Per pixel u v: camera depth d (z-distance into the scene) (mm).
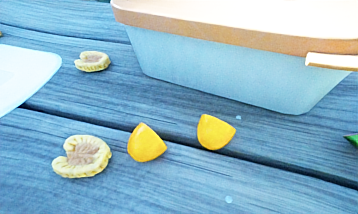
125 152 138
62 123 160
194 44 139
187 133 147
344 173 124
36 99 181
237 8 133
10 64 217
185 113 161
